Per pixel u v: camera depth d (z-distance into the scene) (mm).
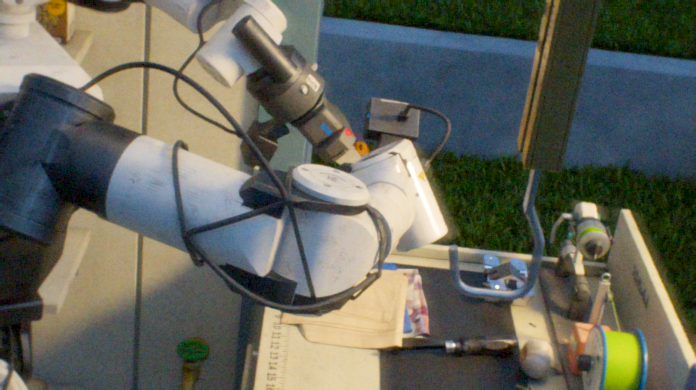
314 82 1519
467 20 4873
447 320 1765
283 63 1460
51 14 1733
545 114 620
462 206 4396
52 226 1064
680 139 4779
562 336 1748
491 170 4606
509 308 1819
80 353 2128
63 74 1184
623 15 5286
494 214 4362
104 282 2054
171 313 2085
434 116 4729
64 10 1731
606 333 1551
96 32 1831
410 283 1830
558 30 598
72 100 1054
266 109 1532
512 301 1829
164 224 1028
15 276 1278
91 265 2037
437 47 4586
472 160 4762
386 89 4672
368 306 1733
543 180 4665
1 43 1209
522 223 4234
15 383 1370
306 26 1809
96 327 2100
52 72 1178
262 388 1560
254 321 2074
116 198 1034
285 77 1467
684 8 5363
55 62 1191
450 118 4734
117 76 1866
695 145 4792
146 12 1825
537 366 1627
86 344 2118
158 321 2094
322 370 1613
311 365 1621
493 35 4784
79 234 1976
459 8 4940
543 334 1768
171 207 1021
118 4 1604
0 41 1214
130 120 1903
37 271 1290
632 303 1781
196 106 1891
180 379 2156
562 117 621
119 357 2132
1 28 1219
